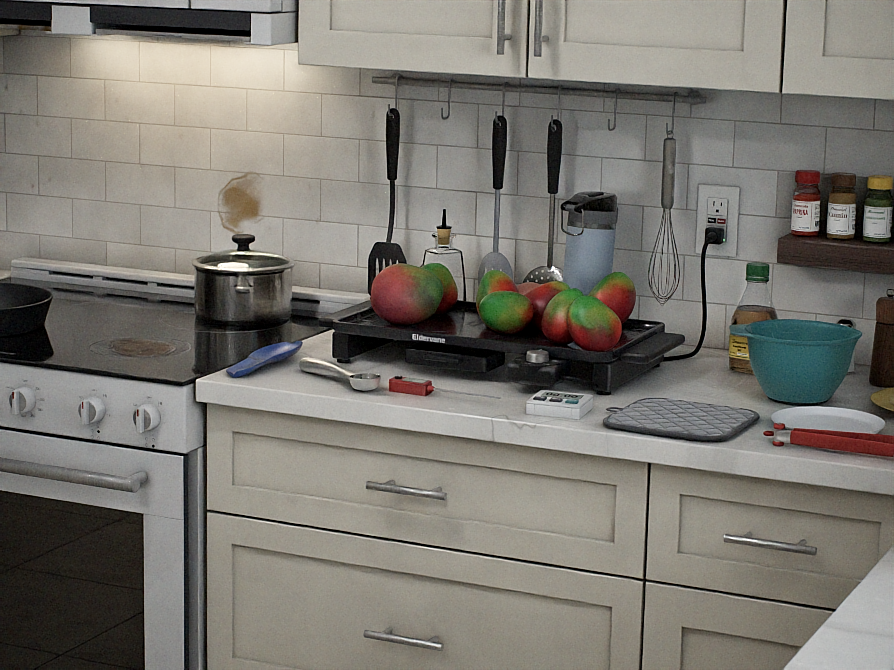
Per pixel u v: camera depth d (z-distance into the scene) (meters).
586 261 3.464
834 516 2.888
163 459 3.262
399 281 3.352
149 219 3.969
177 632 3.307
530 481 3.072
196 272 3.681
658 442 2.938
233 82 3.843
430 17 3.322
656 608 3.015
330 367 3.244
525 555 3.088
